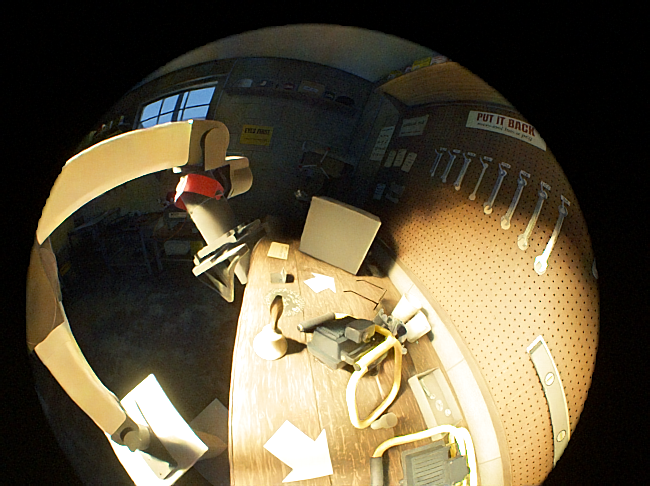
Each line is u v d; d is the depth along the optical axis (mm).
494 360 311
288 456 237
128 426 123
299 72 536
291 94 728
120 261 1242
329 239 683
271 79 580
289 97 796
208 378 1048
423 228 619
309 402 328
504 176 188
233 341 1326
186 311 1364
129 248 1448
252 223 213
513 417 186
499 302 314
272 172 1504
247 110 866
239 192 228
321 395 346
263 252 695
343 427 304
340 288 655
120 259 1262
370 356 283
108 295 1065
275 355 373
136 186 1022
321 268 725
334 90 767
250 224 208
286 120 1052
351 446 276
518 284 246
